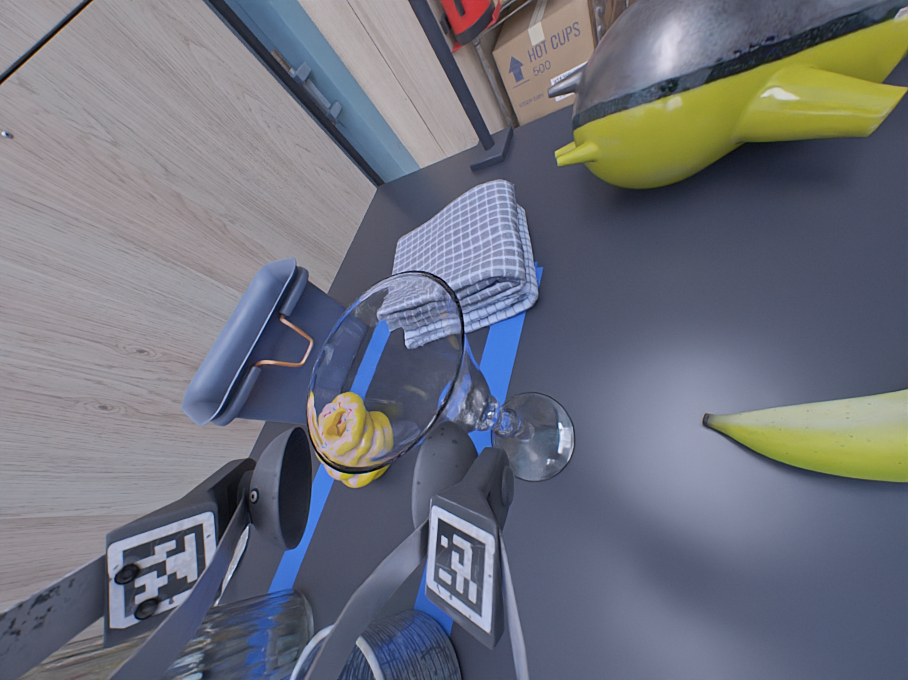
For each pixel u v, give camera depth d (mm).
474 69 1190
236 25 551
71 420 443
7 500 407
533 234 347
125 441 488
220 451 590
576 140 259
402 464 314
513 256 264
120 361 475
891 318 170
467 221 315
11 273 394
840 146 217
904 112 205
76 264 434
